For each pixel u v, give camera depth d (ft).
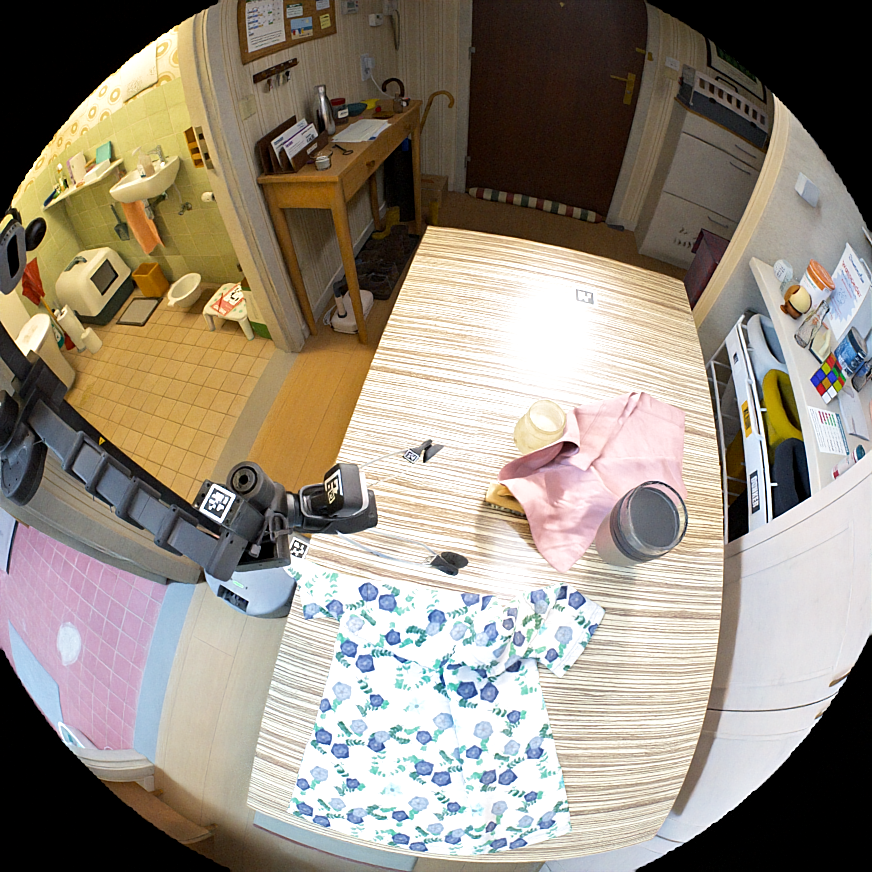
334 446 4.997
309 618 1.897
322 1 2.511
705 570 1.962
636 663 1.747
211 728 3.281
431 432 2.408
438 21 4.344
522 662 1.781
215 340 5.892
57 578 3.918
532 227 7.210
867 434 1.748
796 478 2.593
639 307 2.939
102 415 5.267
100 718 2.979
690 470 2.269
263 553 1.313
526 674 1.752
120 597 3.942
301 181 3.456
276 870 2.133
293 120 3.483
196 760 3.016
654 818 1.192
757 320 2.979
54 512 2.018
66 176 4.035
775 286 2.466
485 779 1.444
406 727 1.630
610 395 2.531
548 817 1.325
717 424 3.949
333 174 3.370
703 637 1.771
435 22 4.374
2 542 3.683
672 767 1.389
